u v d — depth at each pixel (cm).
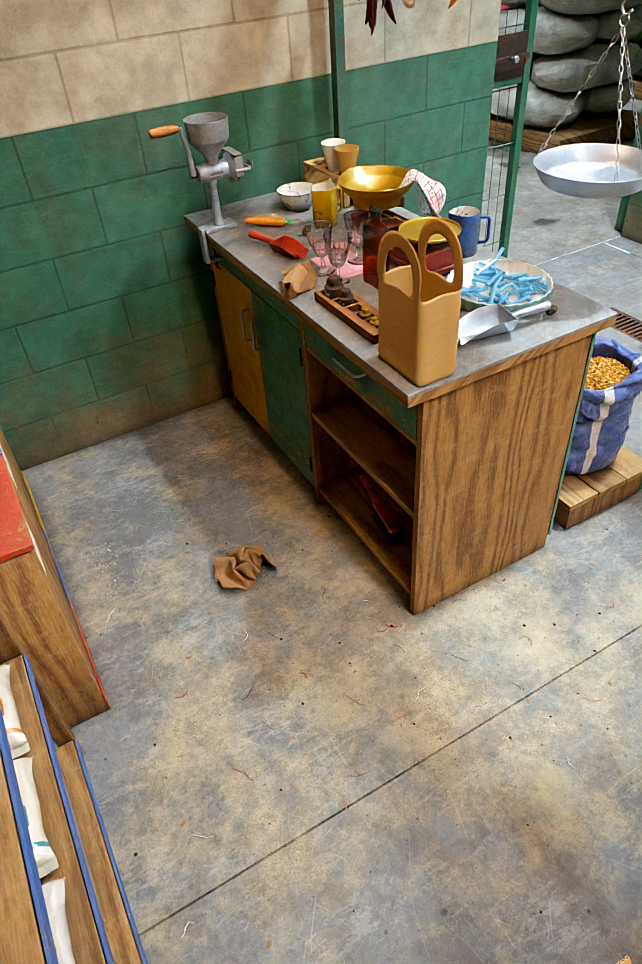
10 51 201.4
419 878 156.4
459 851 160.2
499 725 183.0
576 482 235.1
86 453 285.3
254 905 154.5
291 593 221.8
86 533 249.2
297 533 242.1
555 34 490.2
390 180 212.9
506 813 165.9
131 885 159.3
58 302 248.9
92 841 157.7
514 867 156.9
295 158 263.2
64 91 213.6
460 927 148.7
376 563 229.1
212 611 218.4
